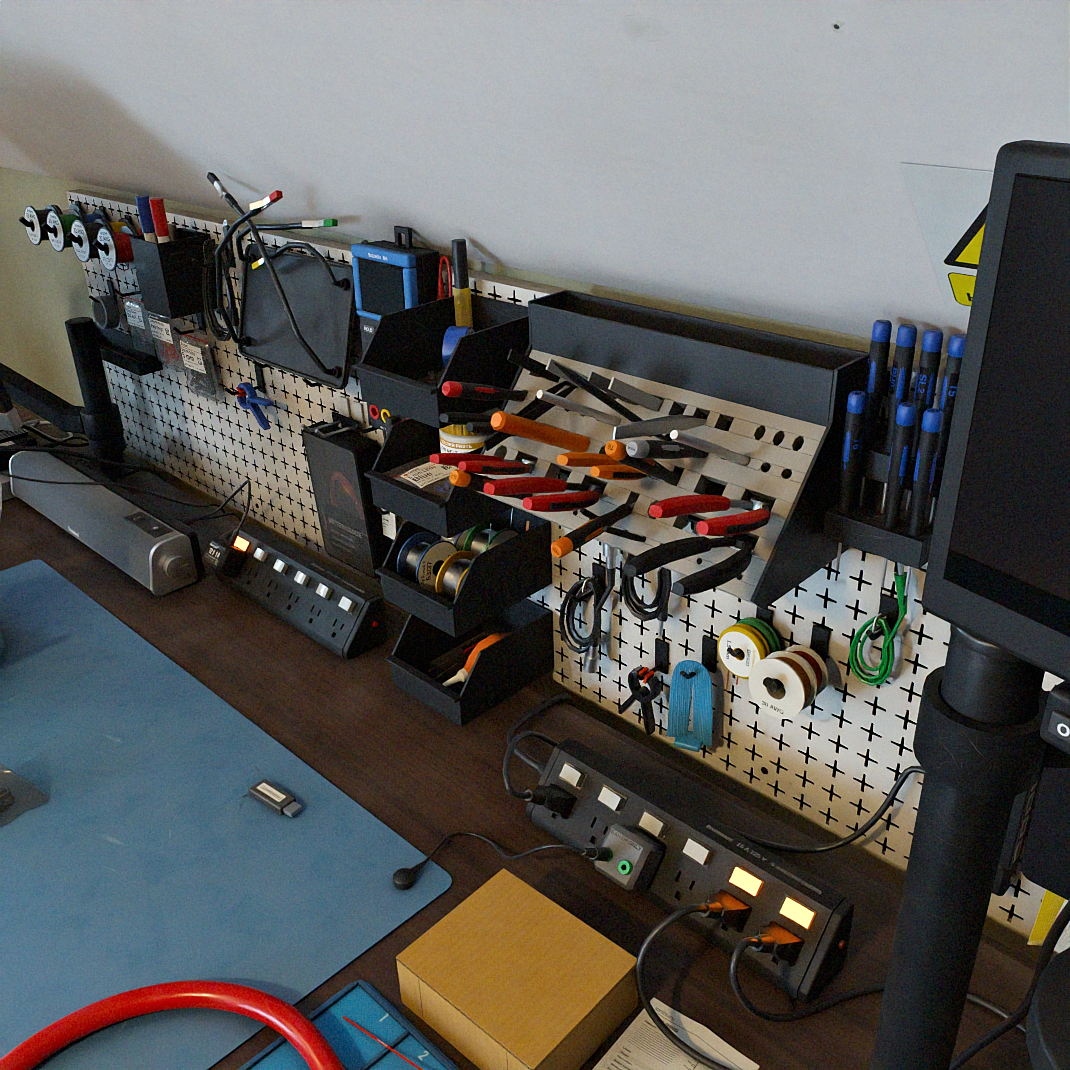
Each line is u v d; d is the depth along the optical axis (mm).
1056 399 313
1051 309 306
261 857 832
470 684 969
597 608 945
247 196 1142
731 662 829
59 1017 704
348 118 809
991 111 454
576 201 743
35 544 1346
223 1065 671
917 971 455
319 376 1118
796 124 532
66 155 1389
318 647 1109
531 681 1038
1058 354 308
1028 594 340
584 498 725
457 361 832
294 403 1244
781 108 526
